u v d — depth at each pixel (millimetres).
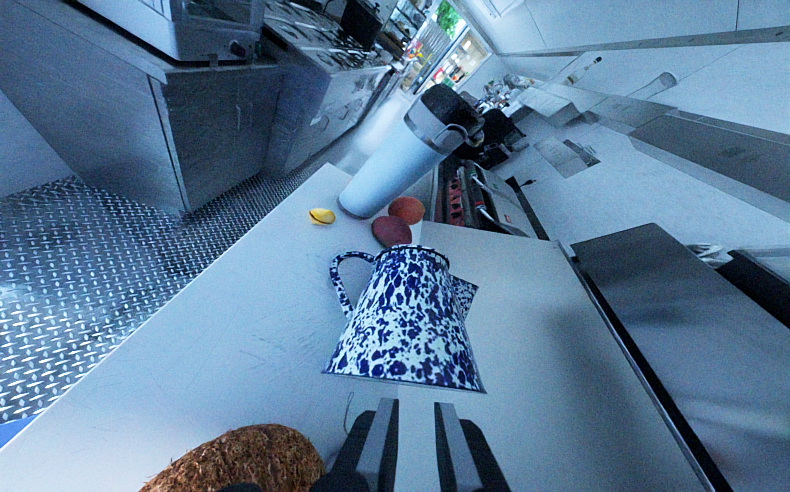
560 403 267
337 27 1453
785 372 238
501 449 228
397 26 2595
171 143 646
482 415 248
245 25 568
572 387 283
